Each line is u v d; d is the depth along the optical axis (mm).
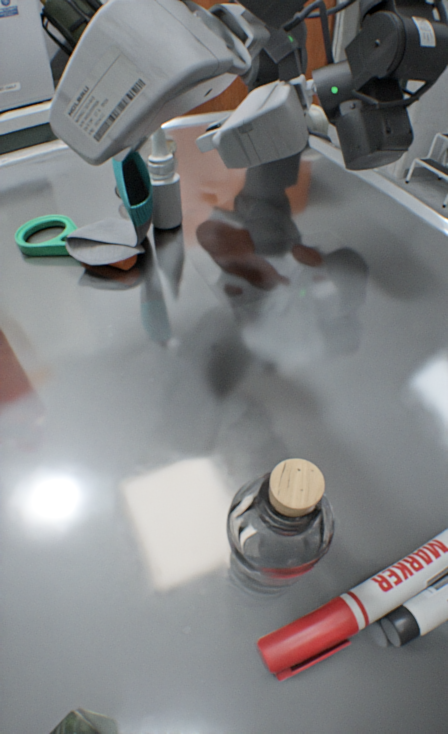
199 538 189
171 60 135
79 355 267
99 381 252
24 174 486
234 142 309
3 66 944
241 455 220
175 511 199
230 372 258
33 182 464
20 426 228
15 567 174
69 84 142
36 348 271
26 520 191
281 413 238
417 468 213
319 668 149
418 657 149
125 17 124
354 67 280
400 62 238
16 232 356
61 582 171
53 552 181
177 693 142
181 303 301
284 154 313
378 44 241
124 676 146
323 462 217
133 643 155
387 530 191
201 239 358
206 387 250
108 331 282
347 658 151
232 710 138
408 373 259
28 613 160
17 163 518
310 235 367
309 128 544
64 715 132
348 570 178
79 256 319
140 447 222
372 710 135
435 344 277
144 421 234
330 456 219
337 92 310
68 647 152
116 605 166
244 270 327
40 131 1101
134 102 144
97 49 130
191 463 217
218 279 321
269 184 441
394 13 221
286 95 291
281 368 261
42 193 439
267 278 320
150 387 250
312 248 351
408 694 138
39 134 1106
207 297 306
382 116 284
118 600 168
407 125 291
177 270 329
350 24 2887
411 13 221
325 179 457
